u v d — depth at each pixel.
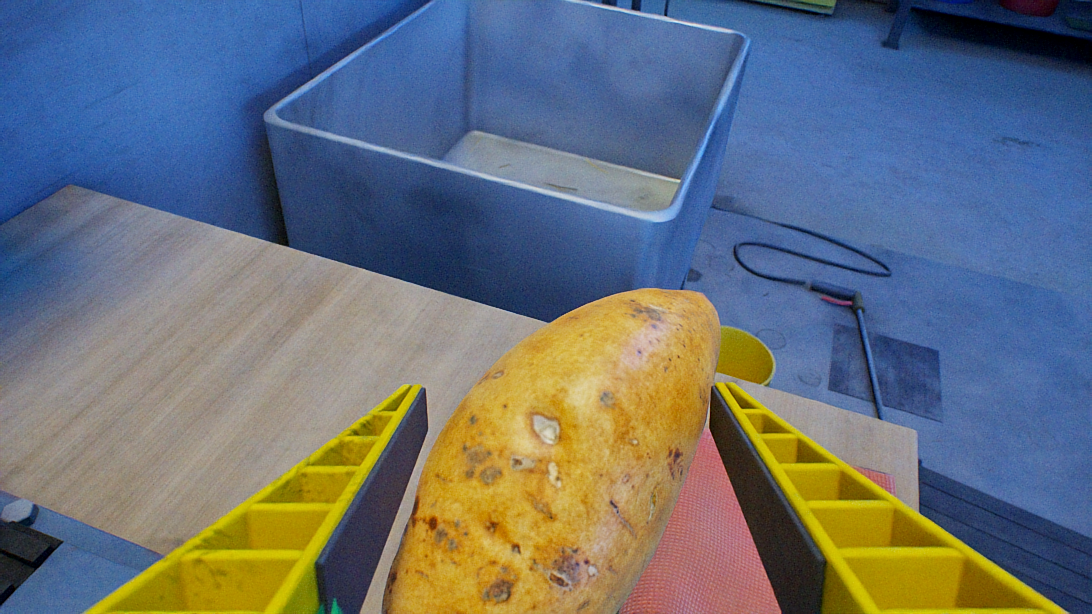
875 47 3.513
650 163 1.211
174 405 0.448
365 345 0.498
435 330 0.515
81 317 0.498
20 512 0.365
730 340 1.647
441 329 0.516
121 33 0.623
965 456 1.658
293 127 0.751
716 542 0.389
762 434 0.135
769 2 3.782
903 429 0.479
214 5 0.712
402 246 0.799
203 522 0.392
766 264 2.142
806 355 1.866
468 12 1.145
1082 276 2.225
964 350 1.927
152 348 0.482
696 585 0.368
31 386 0.451
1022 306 2.086
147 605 0.091
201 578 0.096
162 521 0.390
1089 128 3.017
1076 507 1.575
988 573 0.091
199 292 0.525
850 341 1.916
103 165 0.642
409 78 1.029
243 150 0.808
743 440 0.135
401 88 1.015
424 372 0.484
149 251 0.555
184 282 0.532
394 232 0.790
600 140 1.215
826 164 2.621
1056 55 3.620
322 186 0.784
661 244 0.699
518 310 0.800
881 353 1.891
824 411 0.486
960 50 3.570
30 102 0.564
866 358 1.871
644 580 0.364
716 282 2.061
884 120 2.925
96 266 0.537
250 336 0.496
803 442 0.132
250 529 0.109
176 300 0.517
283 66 0.833
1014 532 1.506
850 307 2.024
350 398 0.463
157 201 0.711
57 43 0.572
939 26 3.806
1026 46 3.683
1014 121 3.012
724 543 0.391
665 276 0.741
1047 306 2.095
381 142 1.004
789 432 0.136
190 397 0.454
